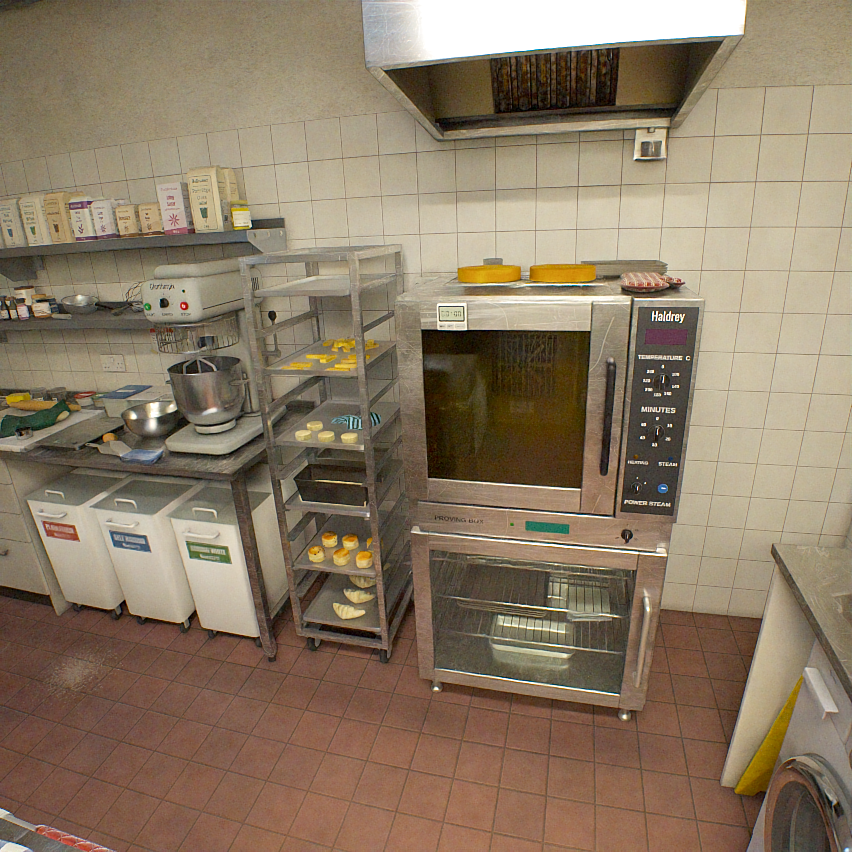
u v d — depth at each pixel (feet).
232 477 6.253
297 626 7.264
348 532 7.702
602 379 4.705
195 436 6.940
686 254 6.355
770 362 6.528
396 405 7.491
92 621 8.258
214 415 6.741
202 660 7.454
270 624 7.251
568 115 6.141
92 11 7.019
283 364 6.428
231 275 6.726
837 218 5.828
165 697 6.842
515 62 5.712
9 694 6.869
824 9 5.194
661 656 7.179
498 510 5.441
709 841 4.898
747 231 6.108
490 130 6.228
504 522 5.471
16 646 7.733
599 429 4.865
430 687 6.898
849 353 6.265
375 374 7.879
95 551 7.723
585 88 5.726
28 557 7.973
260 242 6.875
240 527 6.658
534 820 5.225
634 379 4.622
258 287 7.283
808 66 5.409
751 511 7.221
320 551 7.014
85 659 7.488
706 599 7.831
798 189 5.831
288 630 7.991
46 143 7.881
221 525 6.836
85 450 7.078
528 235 6.722
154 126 7.387
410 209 6.959
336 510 6.481
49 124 7.761
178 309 6.111
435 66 5.817
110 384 9.152
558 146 6.292
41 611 8.495
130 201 7.876
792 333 6.354
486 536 5.595
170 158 7.495
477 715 6.460
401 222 7.044
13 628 8.109
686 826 5.054
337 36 6.438
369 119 6.693
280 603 7.623
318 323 7.381
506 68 5.709
